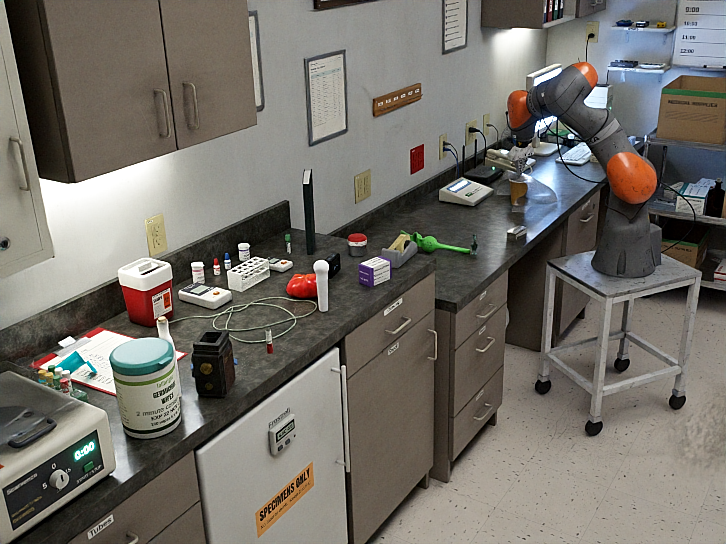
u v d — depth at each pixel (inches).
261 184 105.17
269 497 78.77
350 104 119.22
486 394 119.09
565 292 143.55
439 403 110.32
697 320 158.71
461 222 130.37
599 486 113.29
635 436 123.93
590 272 121.78
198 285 91.07
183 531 68.16
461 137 153.63
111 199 84.52
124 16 66.89
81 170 66.22
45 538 55.34
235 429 71.93
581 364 144.40
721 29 161.32
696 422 126.86
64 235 80.34
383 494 100.23
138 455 63.79
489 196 142.25
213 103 77.82
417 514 109.05
